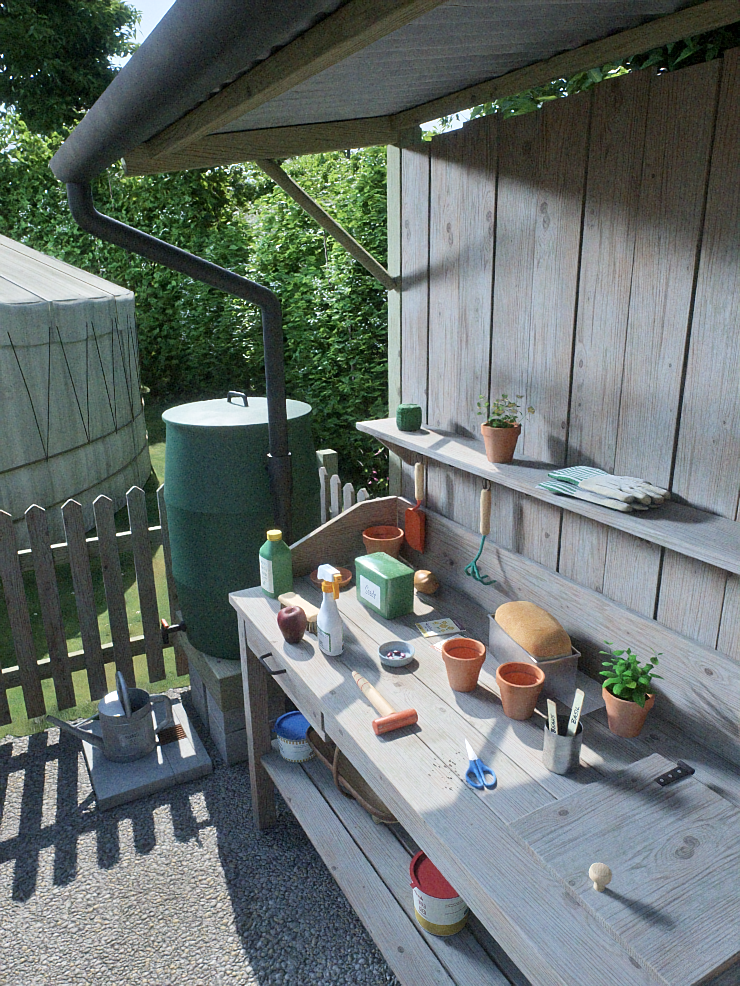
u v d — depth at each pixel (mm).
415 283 2084
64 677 2904
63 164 1655
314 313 6520
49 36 23157
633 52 1317
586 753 1391
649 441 1441
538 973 1057
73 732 2565
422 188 1978
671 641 1436
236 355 8234
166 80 906
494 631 1719
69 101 25056
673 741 1422
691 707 1419
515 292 1722
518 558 1822
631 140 1369
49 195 9900
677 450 1391
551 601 1737
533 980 1072
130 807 2470
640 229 1379
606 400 1527
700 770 1339
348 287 5600
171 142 1560
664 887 1069
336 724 1516
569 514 1682
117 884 2159
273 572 2039
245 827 2373
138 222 9712
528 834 1173
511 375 1784
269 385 2183
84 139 1373
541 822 1197
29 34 22022
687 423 1361
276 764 2234
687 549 1200
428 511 2178
